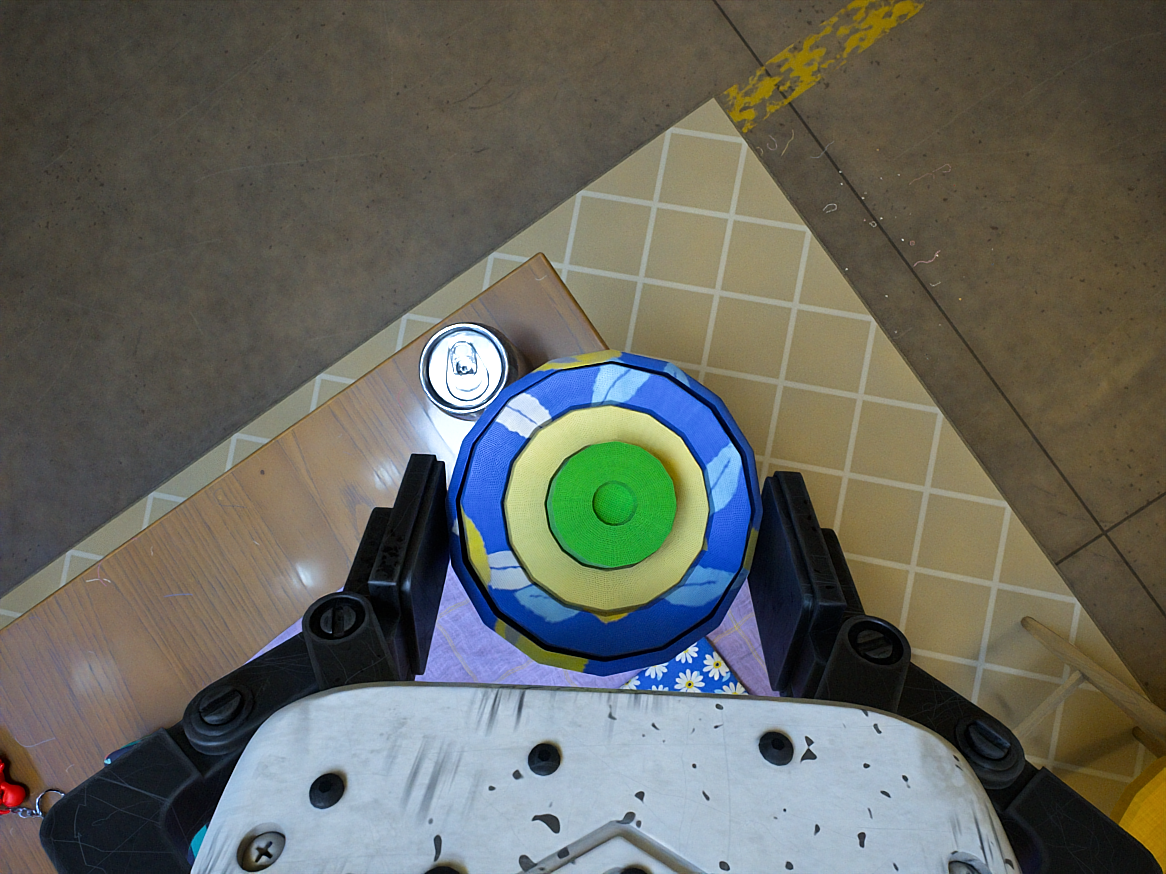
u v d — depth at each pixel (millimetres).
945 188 1300
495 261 1355
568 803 88
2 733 605
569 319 578
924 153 1304
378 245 1379
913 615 1276
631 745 95
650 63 1349
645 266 1333
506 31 1373
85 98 1436
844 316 1301
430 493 152
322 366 1380
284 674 124
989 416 1281
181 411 1399
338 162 1391
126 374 1411
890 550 1282
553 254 1347
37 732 602
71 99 1438
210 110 1415
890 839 87
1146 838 788
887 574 1281
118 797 108
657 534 145
